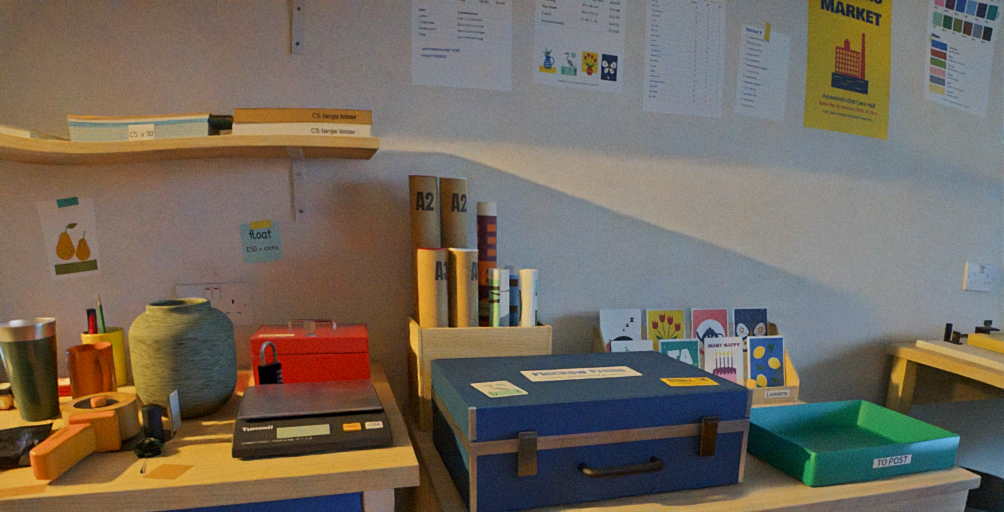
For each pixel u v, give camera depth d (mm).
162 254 1238
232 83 1191
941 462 1177
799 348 1818
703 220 1609
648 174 1528
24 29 1065
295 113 1072
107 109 1123
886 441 1318
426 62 1302
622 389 1004
